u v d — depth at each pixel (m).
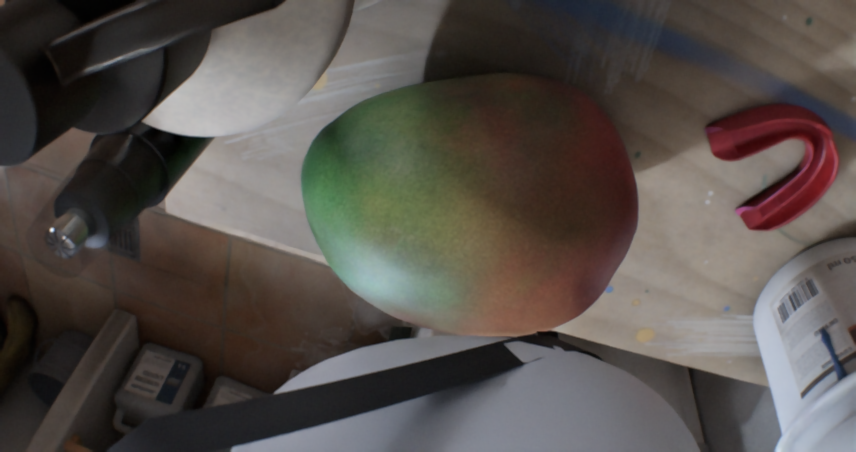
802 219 0.251
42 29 0.060
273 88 0.108
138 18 0.055
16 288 1.540
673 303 0.290
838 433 0.179
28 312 1.562
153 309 1.487
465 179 0.175
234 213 0.290
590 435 0.064
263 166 0.271
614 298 0.293
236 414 0.052
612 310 0.298
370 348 0.087
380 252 0.190
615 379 0.078
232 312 1.446
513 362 0.076
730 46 0.210
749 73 0.215
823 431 0.193
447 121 0.181
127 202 0.135
